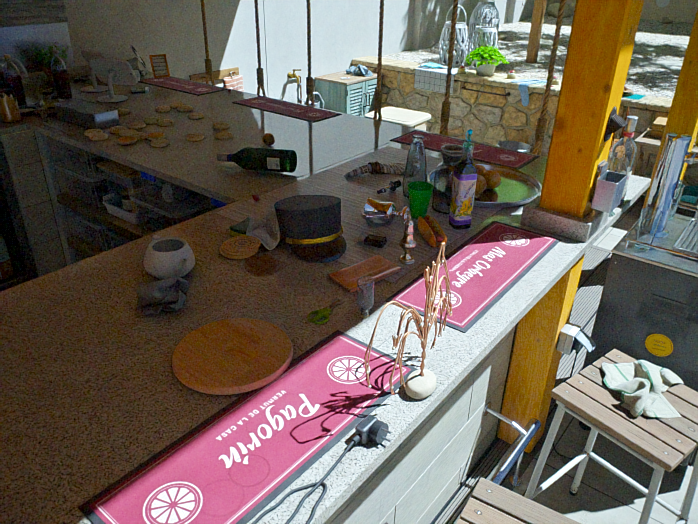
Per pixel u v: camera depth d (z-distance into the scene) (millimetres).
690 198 4059
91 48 3796
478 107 5239
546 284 1519
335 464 968
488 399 2057
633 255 1927
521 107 5001
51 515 881
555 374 2147
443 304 1183
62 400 1104
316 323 1338
